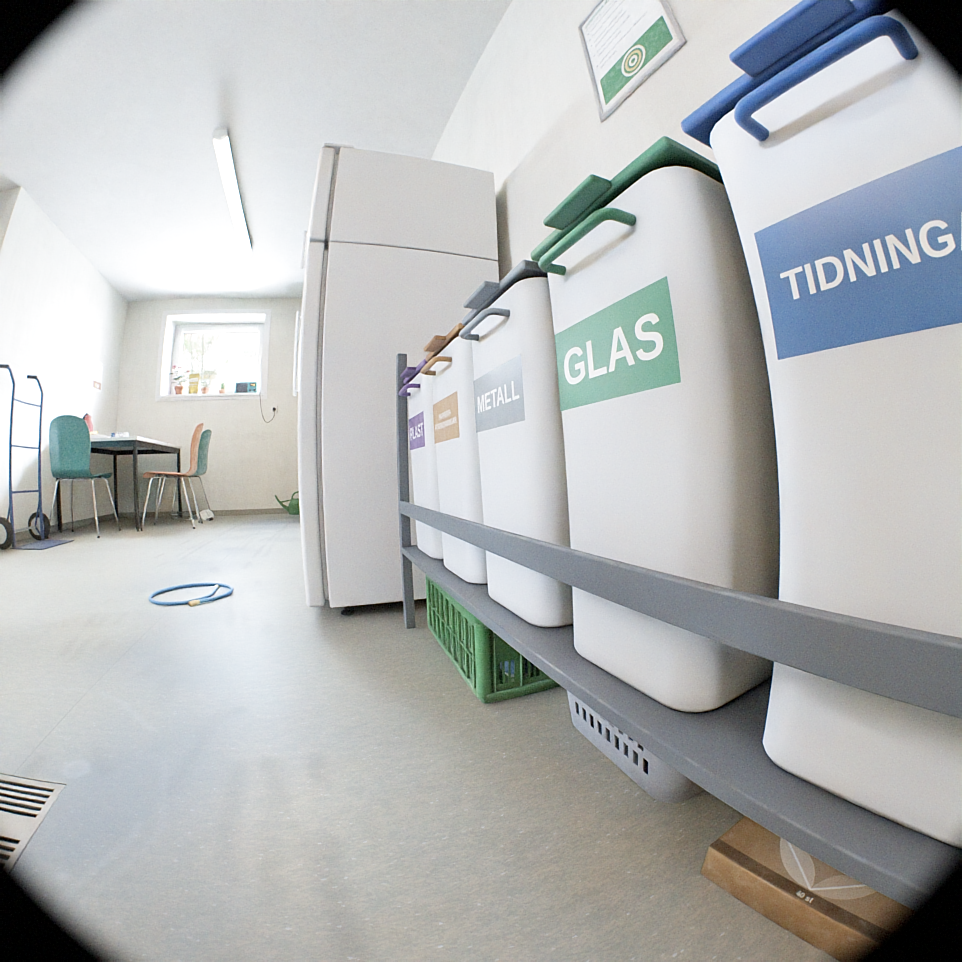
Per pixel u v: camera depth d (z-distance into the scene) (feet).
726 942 0.594
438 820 1.272
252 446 13.560
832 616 0.468
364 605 4.013
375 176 3.697
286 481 14.001
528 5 3.369
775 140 0.518
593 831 1.170
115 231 7.625
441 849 1.122
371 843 1.130
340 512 3.602
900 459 0.432
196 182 6.865
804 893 0.583
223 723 1.781
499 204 4.496
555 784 1.463
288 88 5.003
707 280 0.799
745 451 0.832
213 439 13.036
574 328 1.189
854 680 0.415
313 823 1.196
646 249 0.883
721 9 1.384
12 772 0.880
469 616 2.252
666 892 0.838
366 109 5.846
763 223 0.593
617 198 0.945
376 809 1.315
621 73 2.307
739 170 0.610
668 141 0.743
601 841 1.115
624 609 1.050
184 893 0.727
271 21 3.562
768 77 0.478
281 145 6.413
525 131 3.783
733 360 0.815
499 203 4.494
